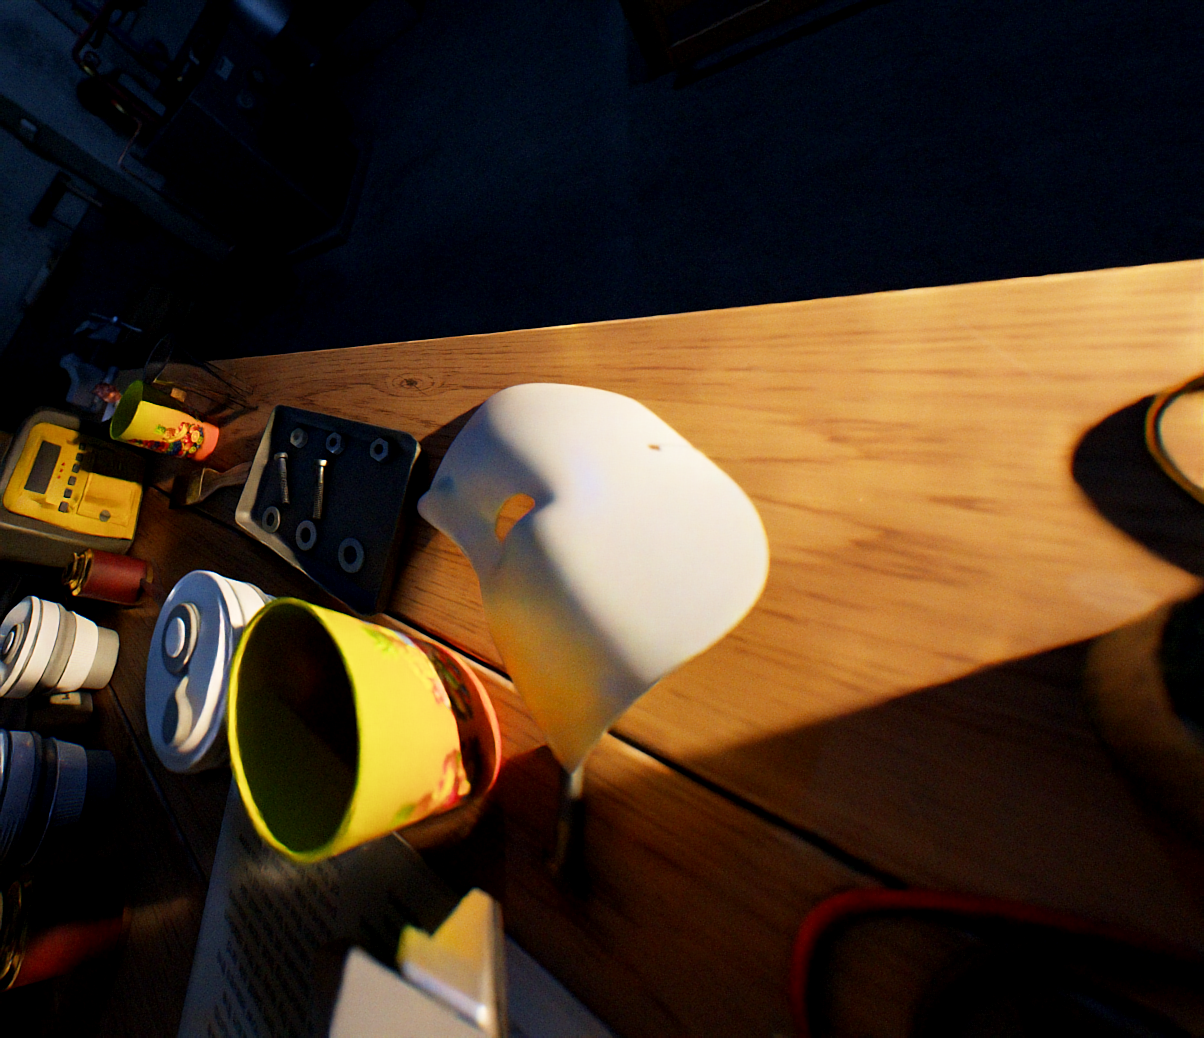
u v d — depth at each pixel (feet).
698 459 0.579
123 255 8.014
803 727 0.486
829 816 0.452
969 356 0.514
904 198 2.429
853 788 0.449
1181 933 0.328
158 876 1.041
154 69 9.030
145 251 8.292
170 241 8.651
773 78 3.221
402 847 0.703
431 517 0.848
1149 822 0.351
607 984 0.506
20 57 6.645
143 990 0.938
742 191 3.041
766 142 3.066
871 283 2.377
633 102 4.034
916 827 0.417
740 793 0.498
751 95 3.283
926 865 0.406
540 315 3.769
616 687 0.494
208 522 1.562
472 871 0.635
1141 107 1.990
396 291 5.366
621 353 0.797
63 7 8.033
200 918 0.914
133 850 1.135
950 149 2.381
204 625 0.769
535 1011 0.530
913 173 2.447
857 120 2.741
